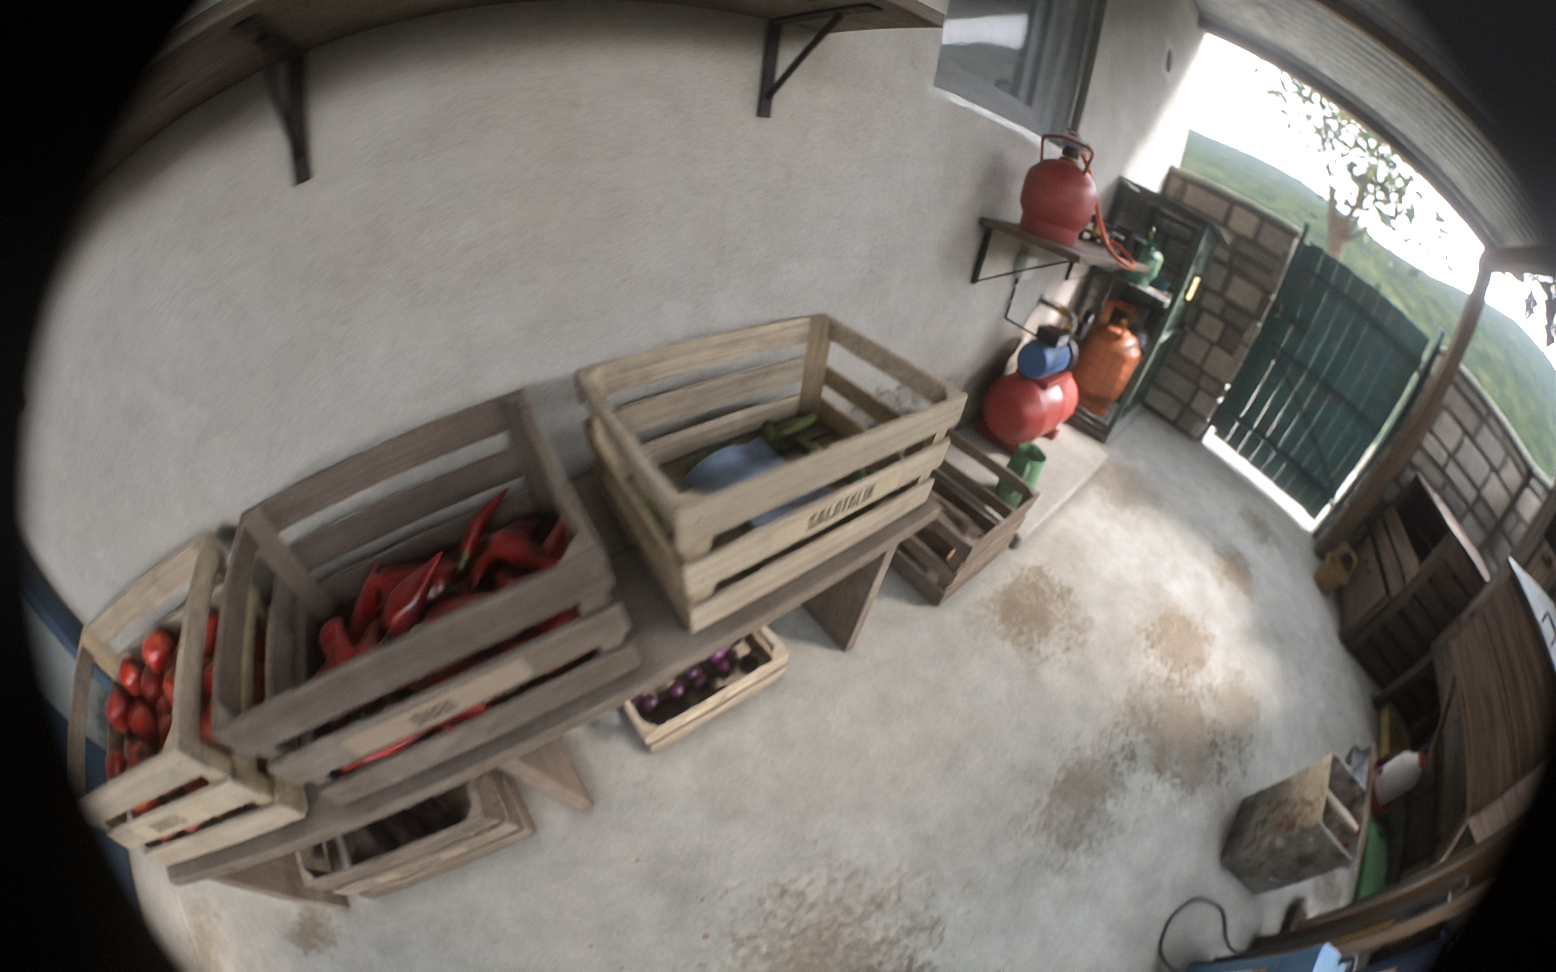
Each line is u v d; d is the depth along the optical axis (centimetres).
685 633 57.2
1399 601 85.2
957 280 114.8
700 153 55.2
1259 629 119.9
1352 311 117.9
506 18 26.0
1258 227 141.8
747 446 83.2
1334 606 131.4
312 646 37.9
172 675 16.4
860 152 70.7
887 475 63.1
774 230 72.4
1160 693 101.5
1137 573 135.9
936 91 71.6
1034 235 96.0
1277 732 87.8
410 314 43.2
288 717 20.0
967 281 118.0
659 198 56.6
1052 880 66.8
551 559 53.7
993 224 100.4
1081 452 176.2
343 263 32.7
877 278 95.9
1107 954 51.3
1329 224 286.3
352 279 34.7
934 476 148.4
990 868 70.0
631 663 50.1
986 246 110.4
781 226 72.7
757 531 51.8
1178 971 40.7
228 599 22.5
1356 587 121.9
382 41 18.1
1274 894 48.6
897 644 109.5
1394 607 87.7
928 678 103.2
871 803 80.4
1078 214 88.0
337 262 32.0
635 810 73.4
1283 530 171.1
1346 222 246.7
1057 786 83.3
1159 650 112.6
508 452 56.6
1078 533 147.3
